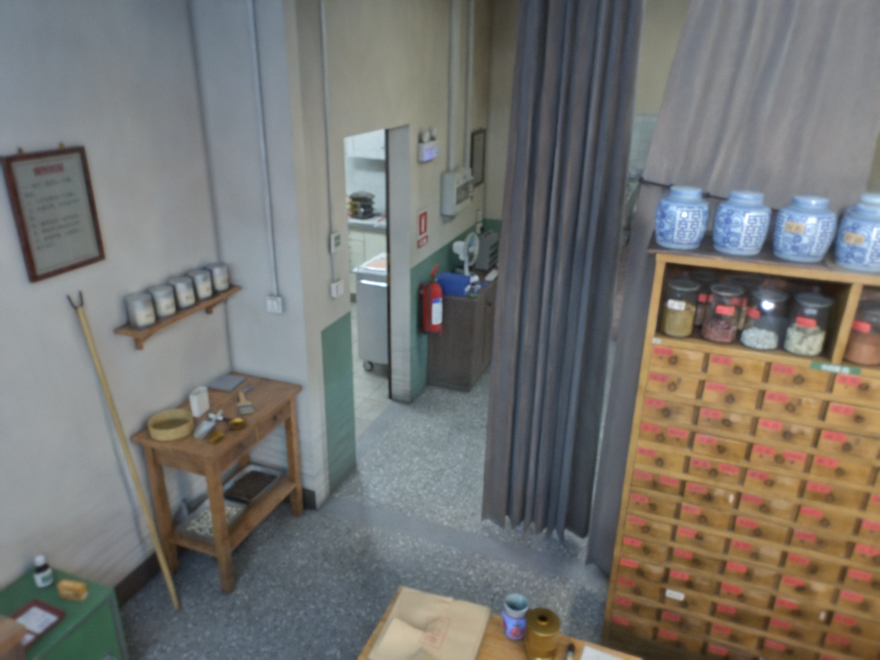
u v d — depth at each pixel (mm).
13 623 2061
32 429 2667
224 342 3723
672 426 2522
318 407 3816
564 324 3342
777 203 2567
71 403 2822
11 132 2402
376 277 5320
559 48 2880
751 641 2734
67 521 2900
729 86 2591
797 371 2288
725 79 2604
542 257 3251
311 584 3442
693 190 2270
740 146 2618
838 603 2539
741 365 2345
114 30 2741
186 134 3207
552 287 3325
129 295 3027
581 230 3111
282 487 3801
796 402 2325
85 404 2891
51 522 2823
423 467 4422
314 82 3268
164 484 3311
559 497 3736
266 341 3664
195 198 3331
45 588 2661
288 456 3785
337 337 3897
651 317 2401
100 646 2647
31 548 2751
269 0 2955
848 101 2475
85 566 3034
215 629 3170
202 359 3569
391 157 4526
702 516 2605
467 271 5505
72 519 2923
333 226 3630
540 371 3452
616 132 2930
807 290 2562
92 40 2653
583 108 2921
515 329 3347
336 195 3637
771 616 2660
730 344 2381
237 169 3331
